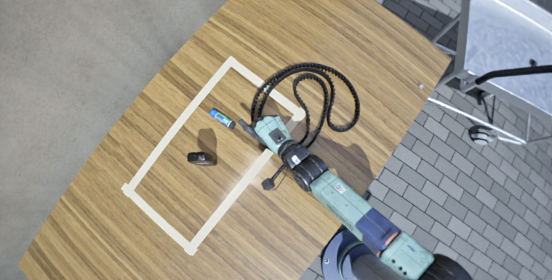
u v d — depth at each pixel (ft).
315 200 2.796
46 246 2.648
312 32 3.102
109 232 2.701
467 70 3.022
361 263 4.333
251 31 3.093
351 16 3.150
